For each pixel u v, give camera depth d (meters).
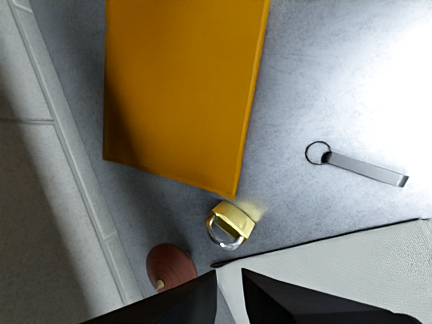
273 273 0.250
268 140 0.233
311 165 0.219
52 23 0.348
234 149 0.238
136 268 0.352
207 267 0.292
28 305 0.247
